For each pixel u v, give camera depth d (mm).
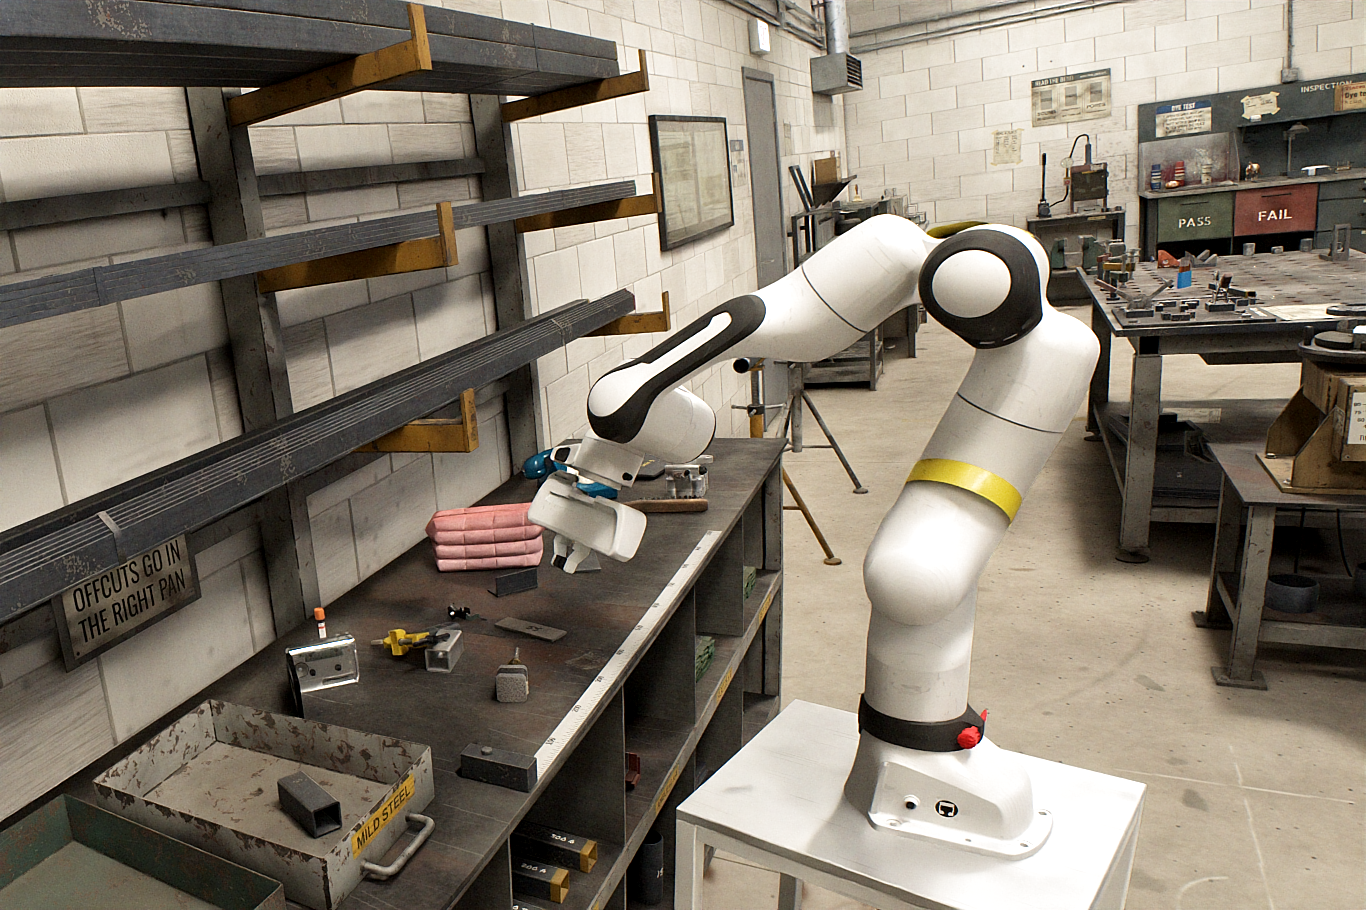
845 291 950
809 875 1023
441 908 954
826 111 7165
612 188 2153
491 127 2391
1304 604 2020
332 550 2030
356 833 1010
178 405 1674
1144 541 2789
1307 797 1681
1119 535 3031
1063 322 814
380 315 2134
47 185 1450
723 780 1193
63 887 1128
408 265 1450
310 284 1593
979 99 7193
